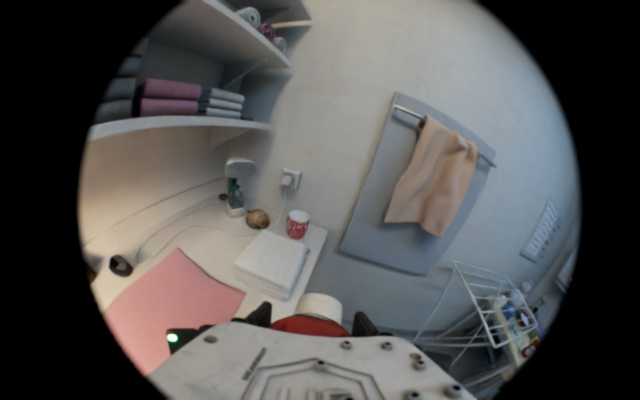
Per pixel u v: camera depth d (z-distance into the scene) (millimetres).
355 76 440
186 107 208
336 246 741
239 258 310
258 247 364
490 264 589
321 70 450
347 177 602
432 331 948
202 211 514
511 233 485
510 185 413
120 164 147
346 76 446
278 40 300
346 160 577
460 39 226
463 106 376
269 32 250
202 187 554
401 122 451
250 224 531
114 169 128
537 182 325
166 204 372
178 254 298
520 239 471
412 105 416
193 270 287
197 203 543
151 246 258
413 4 198
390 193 558
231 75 385
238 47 251
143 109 104
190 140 413
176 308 178
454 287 706
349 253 704
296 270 349
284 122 562
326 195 650
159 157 299
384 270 744
